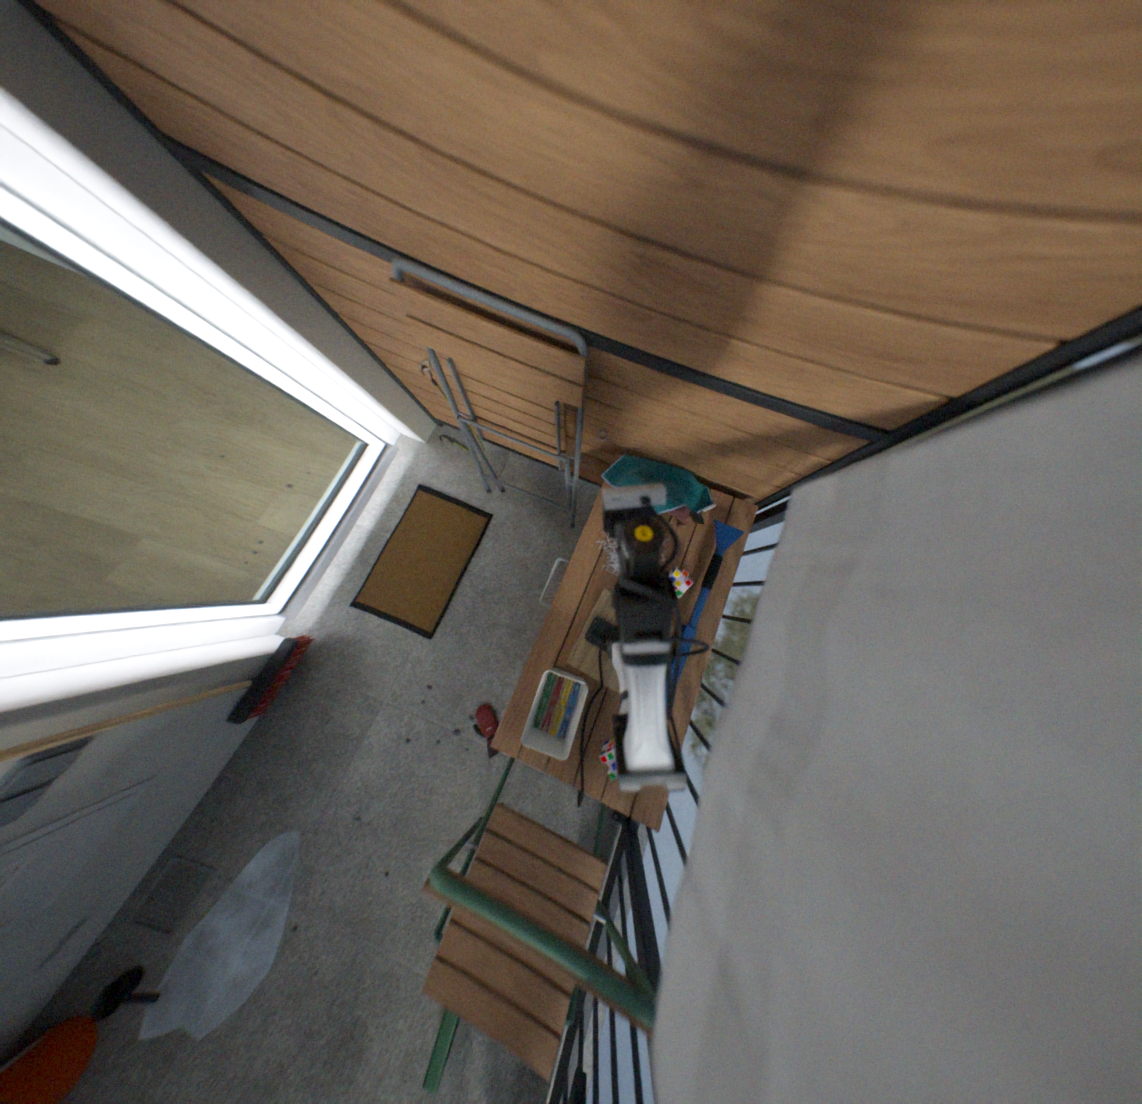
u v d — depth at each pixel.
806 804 0.223
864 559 0.255
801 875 0.212
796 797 0.231
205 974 1.308
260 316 1.005
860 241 0.398
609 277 0.542
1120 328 0.413
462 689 1.444
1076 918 0.136
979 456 0.209
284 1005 1.289
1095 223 0.356
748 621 0.935
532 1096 1.245
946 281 0.409
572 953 0.606
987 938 0.146
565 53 0.367
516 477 1.624
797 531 0.349
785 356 0.552
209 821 1.377
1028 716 0.146
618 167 0.418
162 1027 1.292
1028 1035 0.133
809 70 0.321
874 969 0.169
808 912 0.205
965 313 0.431
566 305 0.627
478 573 1.537
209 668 1.172
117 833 1.199
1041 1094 0.128
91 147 0.696
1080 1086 0.124
